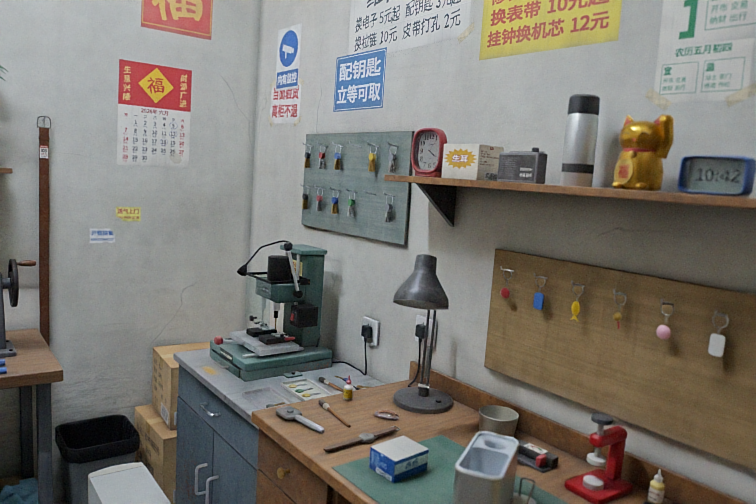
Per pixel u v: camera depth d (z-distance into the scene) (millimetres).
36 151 2195
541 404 1496
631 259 1298
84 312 2379
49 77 2186
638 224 1283
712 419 1150
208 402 1945
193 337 2681
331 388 1913
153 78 2415
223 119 2626
